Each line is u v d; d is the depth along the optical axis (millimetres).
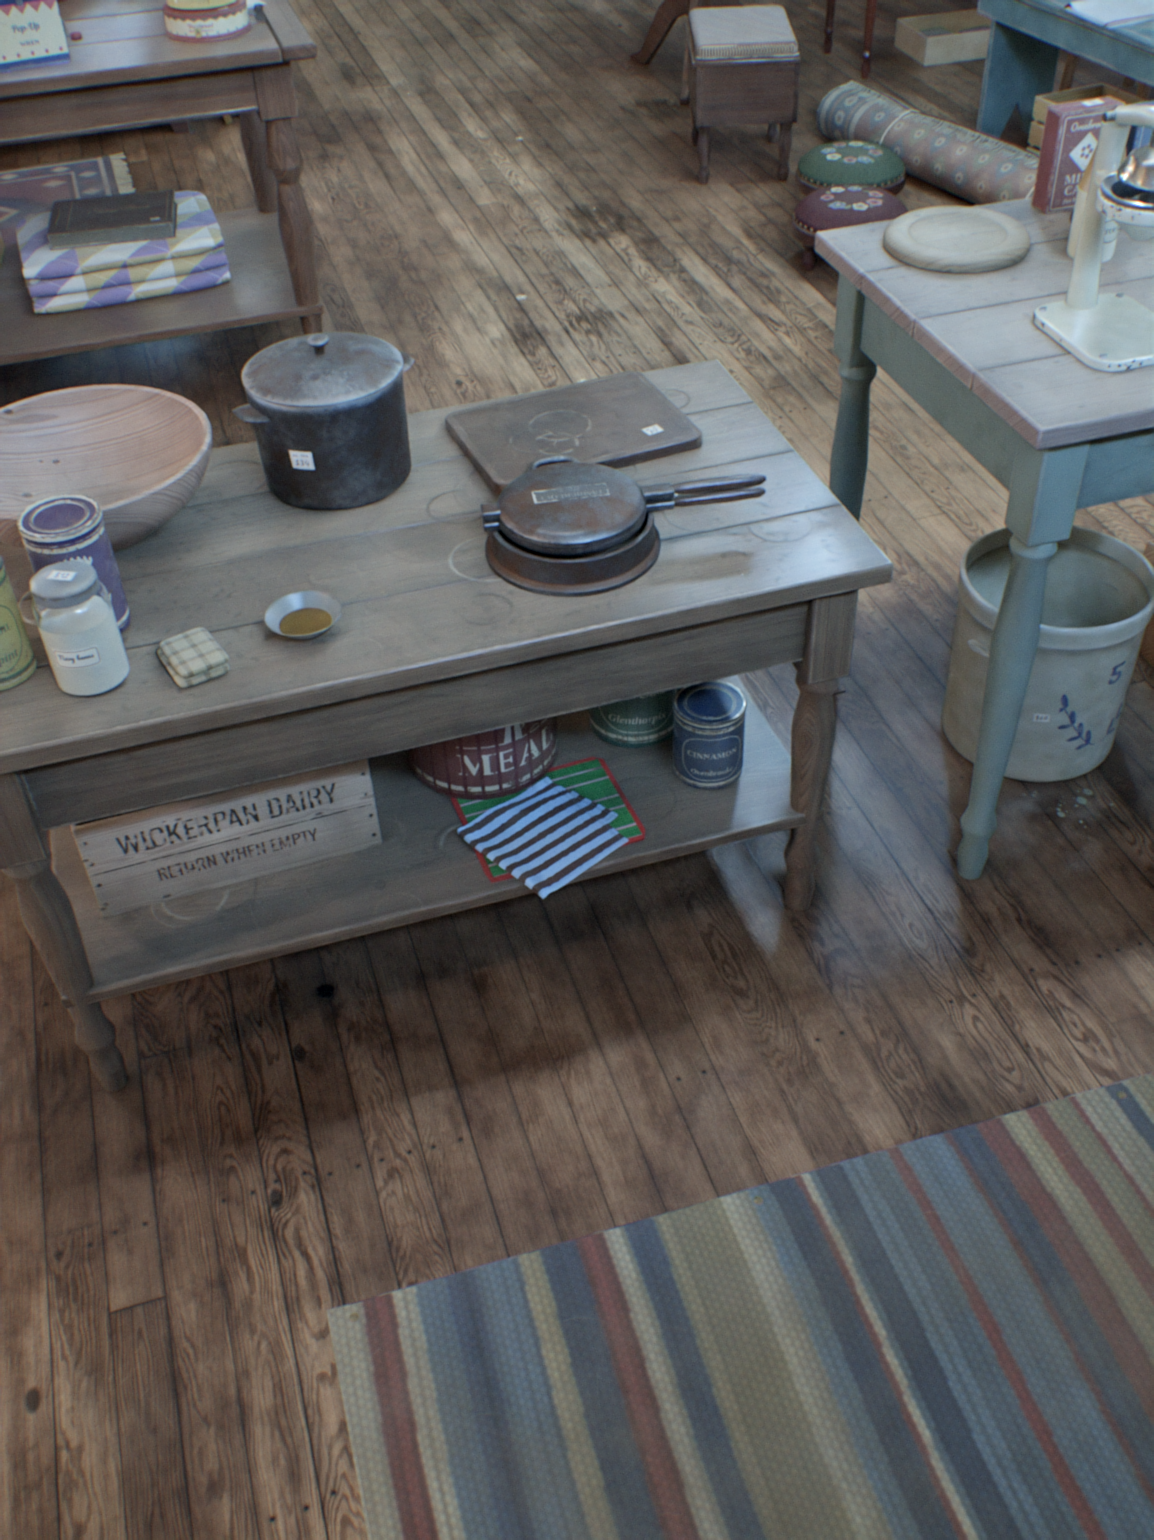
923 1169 1861
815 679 1892
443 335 3690
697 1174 1873
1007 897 2209
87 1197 1878
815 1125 1921
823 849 2297
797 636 1857
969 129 4191
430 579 1785
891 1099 1947
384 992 2113
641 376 2118
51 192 4506
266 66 3016
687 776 2104
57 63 2925
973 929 2164
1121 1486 1567
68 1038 2070
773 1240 1795
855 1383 1659
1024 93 4524
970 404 1907
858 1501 1564
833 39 5409
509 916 2214
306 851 2011
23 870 1707
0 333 3319
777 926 2181
